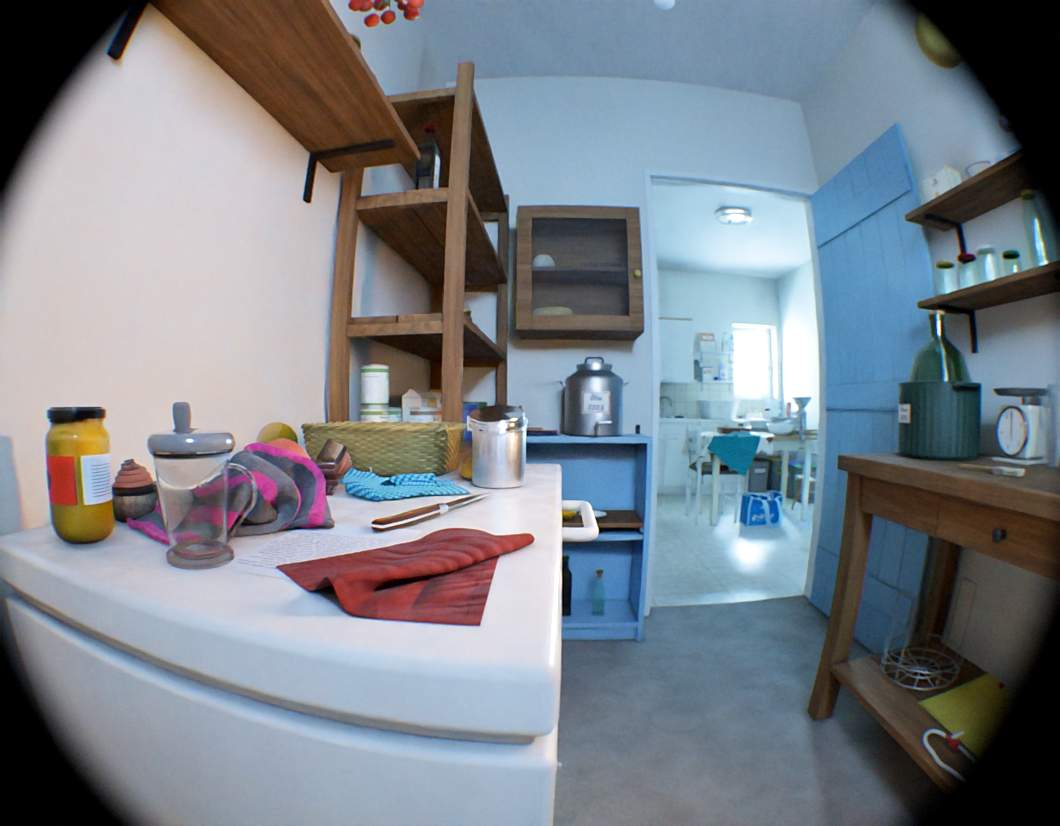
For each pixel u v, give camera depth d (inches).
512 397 90.71
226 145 27.94
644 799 39.58
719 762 44.02
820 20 55.19
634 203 88.16
